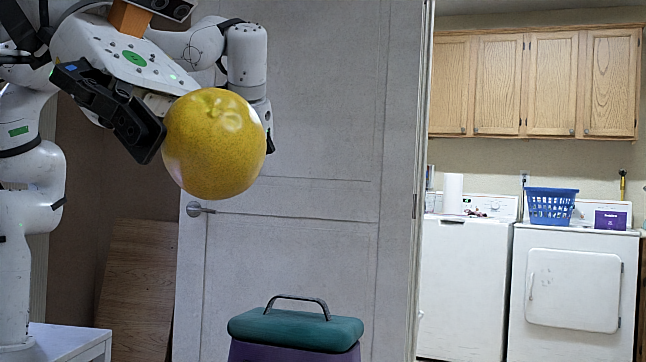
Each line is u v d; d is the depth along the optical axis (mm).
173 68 496
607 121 3815
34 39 512
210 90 408
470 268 3673
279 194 2210
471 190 4457
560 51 3941
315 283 2174
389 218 2114
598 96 3841
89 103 413
